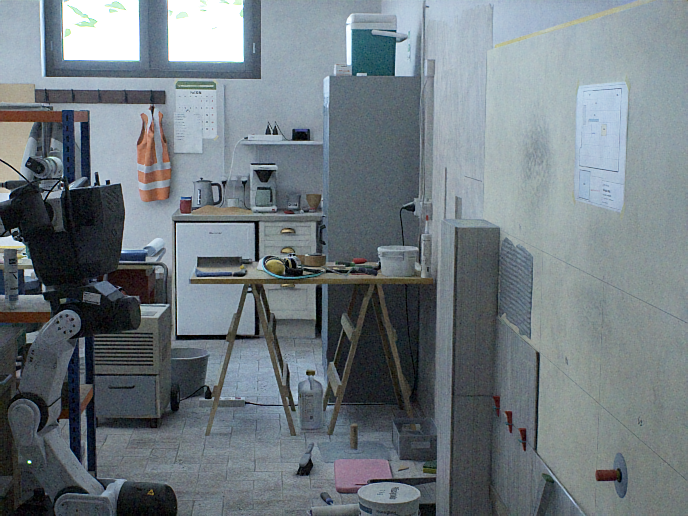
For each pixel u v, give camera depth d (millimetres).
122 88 8213
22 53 8135
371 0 8250
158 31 8307
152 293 6891
